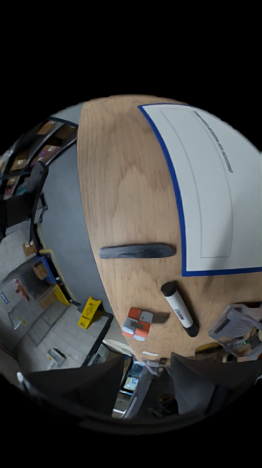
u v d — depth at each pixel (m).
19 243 1.370
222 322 0.108
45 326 1.619
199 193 0.062
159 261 0.111
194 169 0.051
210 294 0.109
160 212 0.086
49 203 1.136
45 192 1.046
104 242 0.121
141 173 0.071
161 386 0.703
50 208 1.179
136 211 0.092
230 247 0.072
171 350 0.239
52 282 1.908
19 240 1.358
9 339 0.701
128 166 0.070
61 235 1.373
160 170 0.065
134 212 0.093
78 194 0.963
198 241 0.083
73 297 2.278
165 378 0.809
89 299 1.870
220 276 0.094
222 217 0.063
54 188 0.979
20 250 1.419
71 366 0.965
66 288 2.179
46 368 0.753
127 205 0.091
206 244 0.081
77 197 0.987
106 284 0.158
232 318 0.092
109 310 1.959
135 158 0.063
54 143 0.356
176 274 0.112
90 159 0.070
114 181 0.081
